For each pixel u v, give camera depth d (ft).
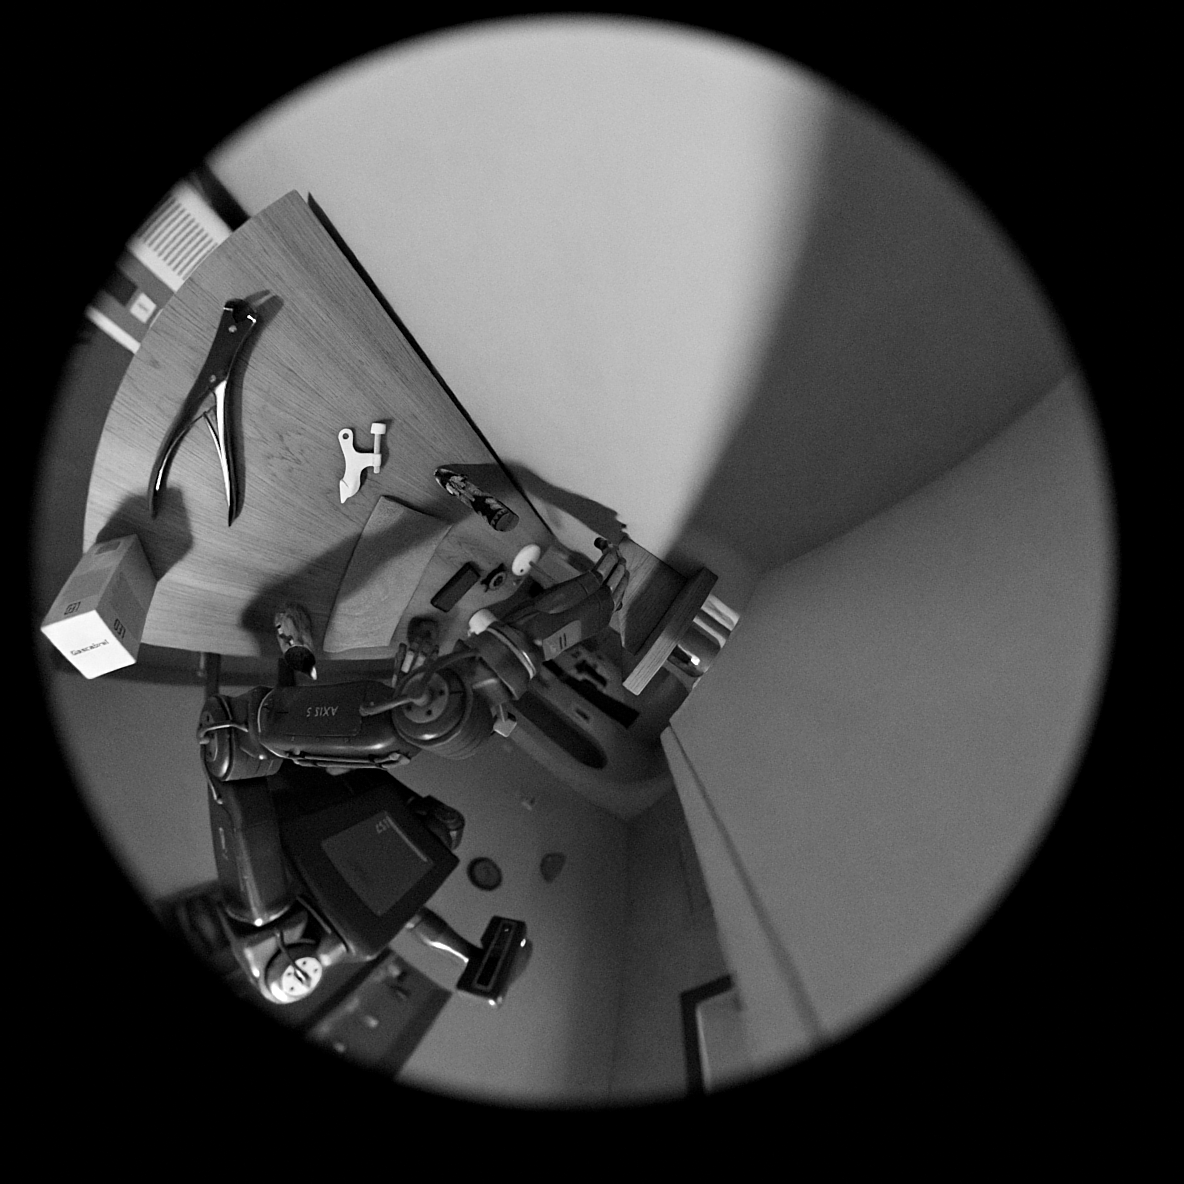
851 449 0.166
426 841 0.716
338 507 0.699
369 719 0.365
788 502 0.330
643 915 1.335
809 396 0.168
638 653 0.927
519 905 1.361
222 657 1.027
